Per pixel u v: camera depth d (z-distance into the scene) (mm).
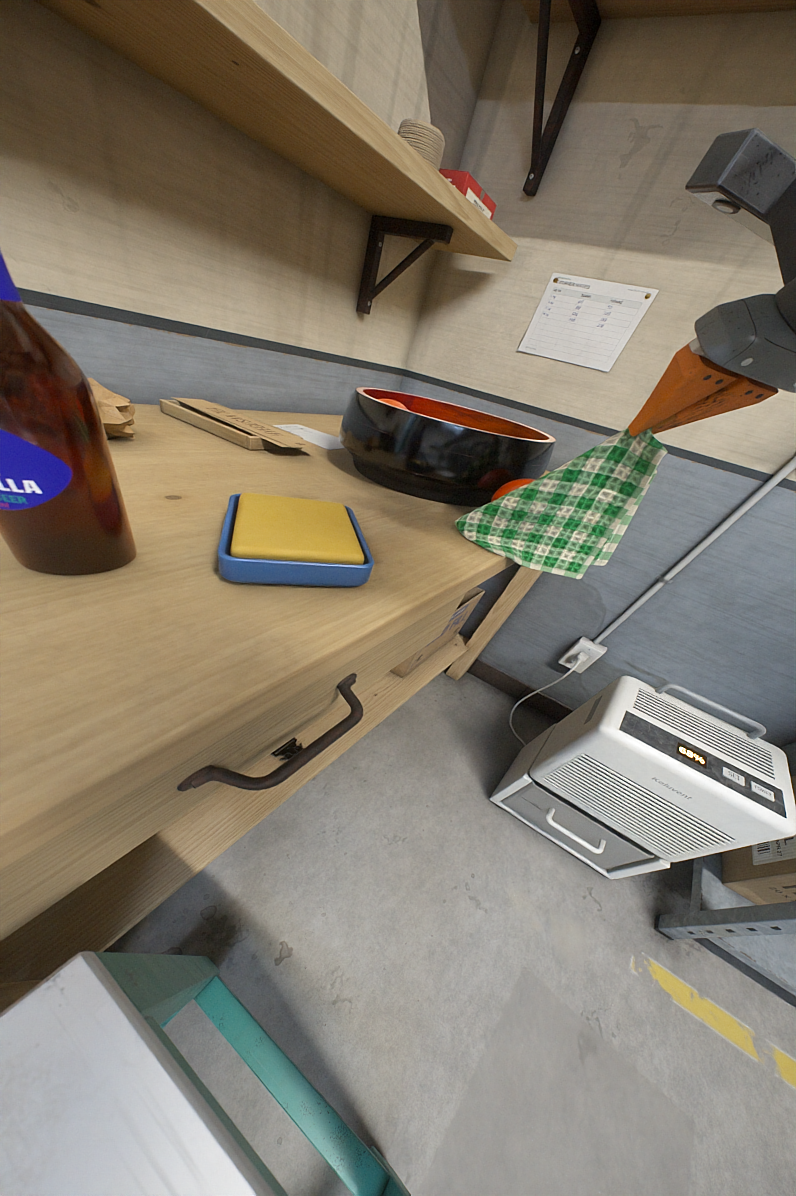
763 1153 610
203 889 727
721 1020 737
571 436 854
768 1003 776
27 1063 130
